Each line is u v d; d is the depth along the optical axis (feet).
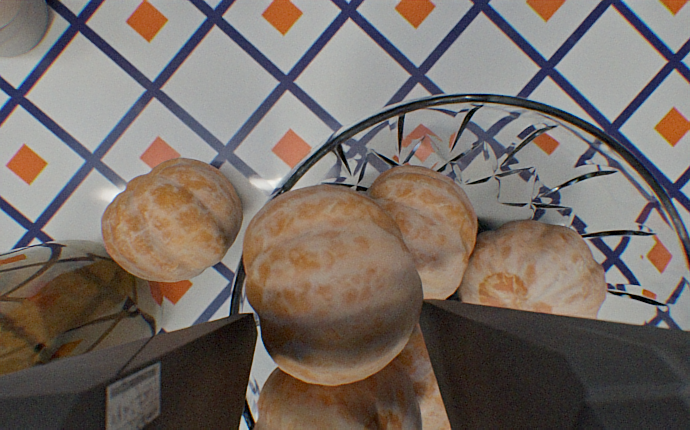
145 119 0.752
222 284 0.783
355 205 0.376
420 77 0.761
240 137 0.760
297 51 0.750
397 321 0.360
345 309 0.337
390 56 0.756
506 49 0.761
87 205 0.763
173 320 0.786
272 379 0.466
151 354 0.222
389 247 0.361
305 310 0.331
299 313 0.334
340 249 0.339
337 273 0.332
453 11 0.752
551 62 0.766
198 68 0.748
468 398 0.282
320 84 0.756
